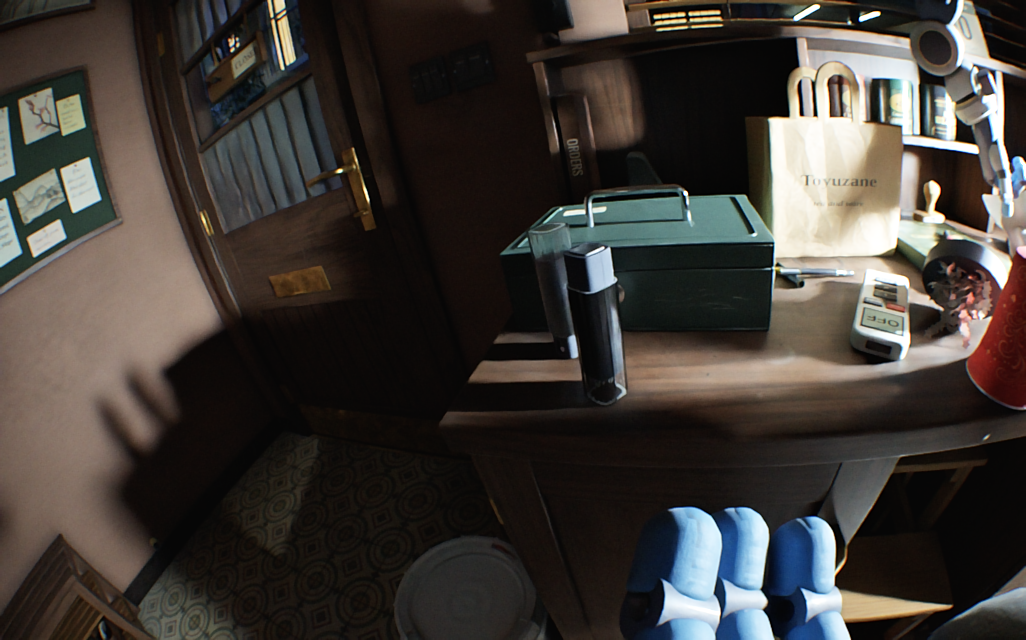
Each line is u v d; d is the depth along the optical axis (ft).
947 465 1.343
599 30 1.907
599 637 1.833
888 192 1.186
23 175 1.508
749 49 1.689
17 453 1.515
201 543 3.532
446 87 2.289
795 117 1.420
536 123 2.324
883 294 0.963
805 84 1.386
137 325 3.306
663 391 0.948
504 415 0.991
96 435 2.617
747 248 0.963
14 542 1.150
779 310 1.145
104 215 2.716
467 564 2.451
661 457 0.845
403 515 3.836
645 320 1.183
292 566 3.292
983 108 0.700
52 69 1.435
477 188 2.668
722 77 1.831
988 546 1.100
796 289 1.236
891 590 1.433
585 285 0.798
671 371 1.009
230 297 4.145
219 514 3.998
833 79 1.411
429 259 3.070
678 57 1.843
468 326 3.340
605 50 1.626
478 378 1.159
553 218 1.504
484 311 3.212
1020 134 1.120
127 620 1.806
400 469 4.469
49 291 2.091
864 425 0.676
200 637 2.357
